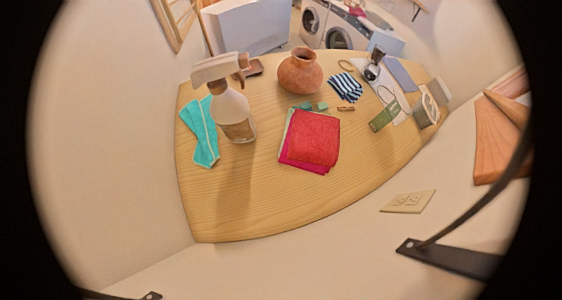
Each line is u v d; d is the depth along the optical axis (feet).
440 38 1.164
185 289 0.208
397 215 0.467
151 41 0.772
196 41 2.435
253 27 3.820
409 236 0.250
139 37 0.548
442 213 0.188
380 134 1.412
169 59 1.280
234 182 1.204
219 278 0.366
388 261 0.210
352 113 1.488
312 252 0.558
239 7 2.721
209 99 1.476
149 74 0.863
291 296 0.229
